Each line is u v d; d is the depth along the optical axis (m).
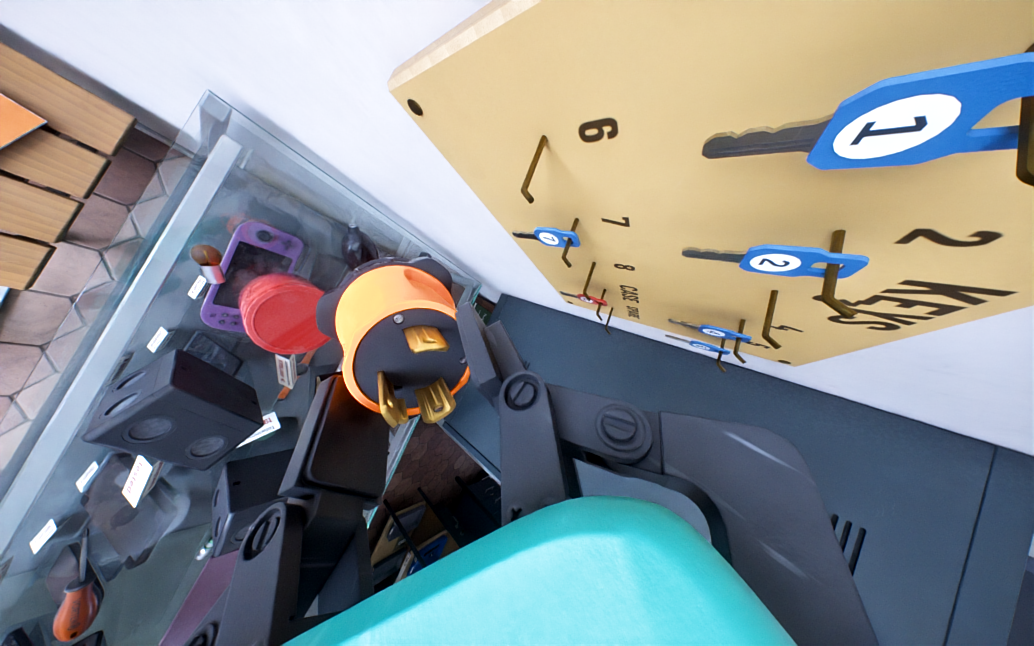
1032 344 0.137
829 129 0.064
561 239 0.186
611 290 0.291
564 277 0.319
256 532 0.059
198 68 0.246
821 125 0.065
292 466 0.065
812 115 0.077
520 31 0.089
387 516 1.968
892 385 0.249
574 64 0.091
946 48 0.057
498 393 0.064
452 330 0.096
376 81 0.162
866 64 0.064
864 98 0.057
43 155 0.412
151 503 0.355
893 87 0.054
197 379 0.260
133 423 0.213
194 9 0.171
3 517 0.237
